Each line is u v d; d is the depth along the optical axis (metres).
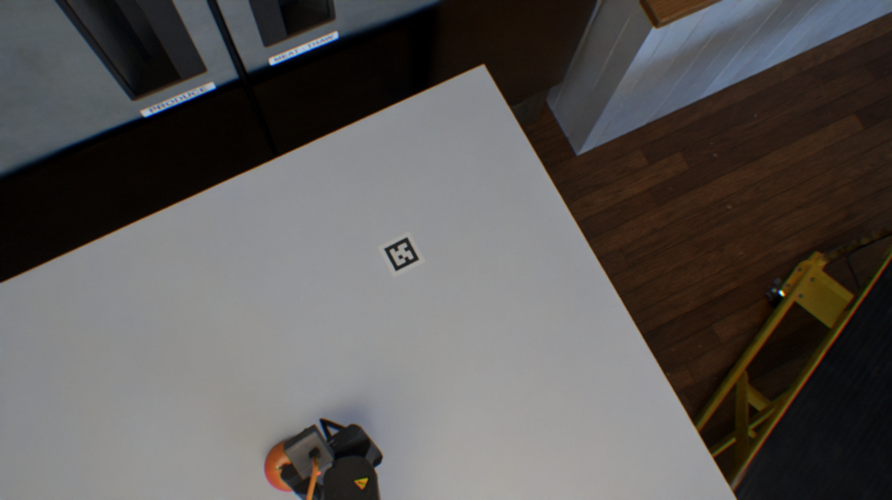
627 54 1.681
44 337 1.175
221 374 1.175
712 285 2.126
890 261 1.494
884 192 2.223
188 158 1.305
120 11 0.967
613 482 1.163
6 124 0.993
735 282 2.131
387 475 1.149
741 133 2.247
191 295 1.203
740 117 2.260
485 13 1.323
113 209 1.349
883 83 2.313
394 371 1.189
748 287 2.130
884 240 2.185
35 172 1.127
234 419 1.159
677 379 2.055
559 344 1.212
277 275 1.218
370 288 1.220
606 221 2.158
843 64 2.322
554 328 1.218
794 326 2.108
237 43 1.066
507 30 1.424
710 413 1.889
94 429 1.145
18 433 1.138
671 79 1.939
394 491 1.144
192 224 1.232
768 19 1.854
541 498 1.152
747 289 2.128
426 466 1.156
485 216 1.260
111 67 0.983
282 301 1.208
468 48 1.418
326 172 1.265
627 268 2.126
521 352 1.206
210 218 1.236
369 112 1.473
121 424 1.149
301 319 1.202
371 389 1.180
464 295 1.225
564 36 1.573
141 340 1.181
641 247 2.143
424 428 1.169
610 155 2.209
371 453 0.979
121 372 1.168
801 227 2.182
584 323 1.223
